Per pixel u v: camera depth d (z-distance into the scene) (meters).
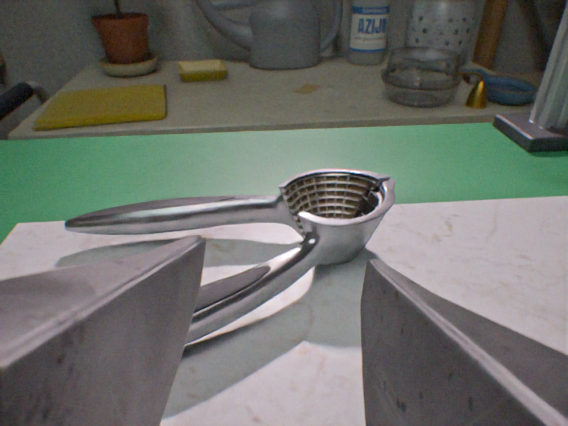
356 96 0.681
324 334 0.180
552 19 0.957
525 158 0.328
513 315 0.188
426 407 0.060
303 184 0.230
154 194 0.284
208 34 0.893
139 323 0.063
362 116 0.601
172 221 0.224
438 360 0.059
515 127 0.353
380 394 0.080
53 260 0.223
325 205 0.236
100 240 0.238
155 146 0.351
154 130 0.568
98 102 0.637
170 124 0.578
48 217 0.260
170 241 0.237
